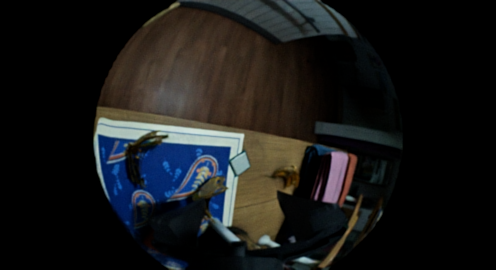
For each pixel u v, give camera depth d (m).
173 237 0.081
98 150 0.086
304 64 1.751
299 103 1.731
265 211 0.330
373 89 1.858
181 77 0.843
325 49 1.528
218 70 1.009
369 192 1.948
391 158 1.561
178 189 0.190
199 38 0.843
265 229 0.349
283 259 0.066
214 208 0.235
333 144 2.888
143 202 0.149
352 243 1.550
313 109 2.001
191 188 0.204
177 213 0.101
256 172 0.288
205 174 0.218
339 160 0.355
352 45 2.272
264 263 0.053
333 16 0.487
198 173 0.210
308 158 0.398
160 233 0.081
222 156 0.234
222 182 0.219
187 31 0.759
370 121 2.197
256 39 1.178
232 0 0.638
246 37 1.103
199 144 0.206
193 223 0.115
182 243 0.083
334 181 0.355
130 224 0.118
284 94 1.522
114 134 0.116
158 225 0.078
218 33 0.928
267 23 0.971
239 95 1.165
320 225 0.074
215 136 0.221
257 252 0.069
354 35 0.570
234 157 0.247
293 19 0.814
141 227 0.137
